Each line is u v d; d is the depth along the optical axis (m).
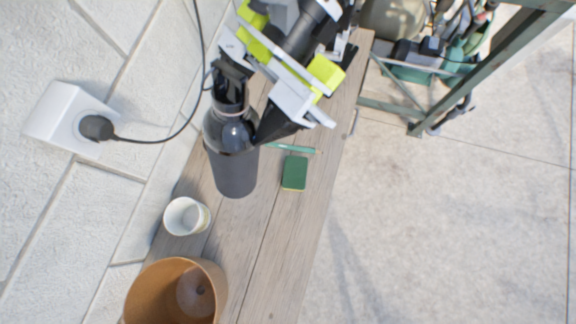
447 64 1.352
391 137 1.632
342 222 1.506
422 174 1.554
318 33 0.228
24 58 0.304
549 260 1.380
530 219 1.444
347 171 1.589
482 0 1.672
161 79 0.544
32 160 0.343
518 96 1.653
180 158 0.707
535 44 0.869
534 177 1.506
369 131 1.653
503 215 1.459
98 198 0.469
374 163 1.592
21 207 0.346
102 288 0.549
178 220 0.662
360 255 1.449
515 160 1.541
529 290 1.347
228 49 0.285
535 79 1.678
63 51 0.343
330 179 0.692
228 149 0.277
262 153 0.726
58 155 0.375
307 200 0.680
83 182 0.429
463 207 1.485
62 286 0.447
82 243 0.463
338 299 1.394
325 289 1.412
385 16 1.590
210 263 0.568
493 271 1.383
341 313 1.375
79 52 0.364
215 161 0.311
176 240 0.674
